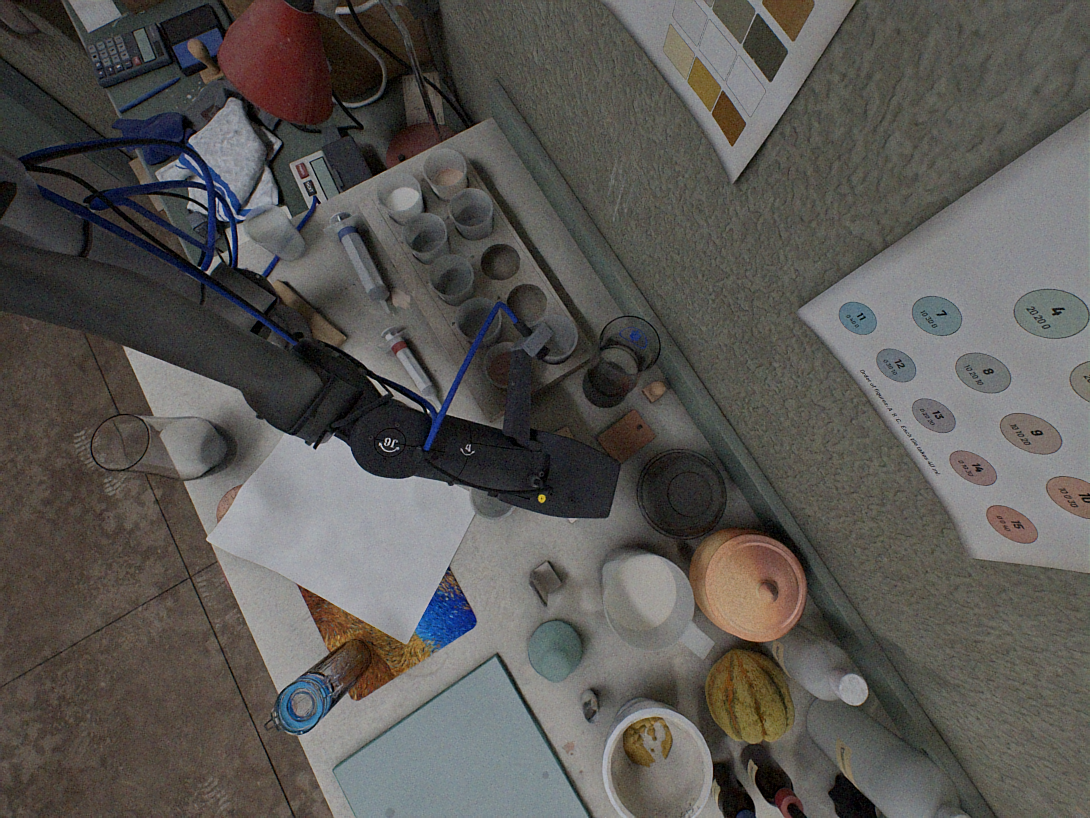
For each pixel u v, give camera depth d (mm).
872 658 507
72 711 1346
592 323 639
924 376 273
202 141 791
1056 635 287
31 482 1468
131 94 873
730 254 379
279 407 319
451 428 399
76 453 1486
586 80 436
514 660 557
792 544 536
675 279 486
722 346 472
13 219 225
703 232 397
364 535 581
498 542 583
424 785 524
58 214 250
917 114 204
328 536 580
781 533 548
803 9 223
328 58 790
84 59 1280
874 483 369
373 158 853
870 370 308
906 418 302
